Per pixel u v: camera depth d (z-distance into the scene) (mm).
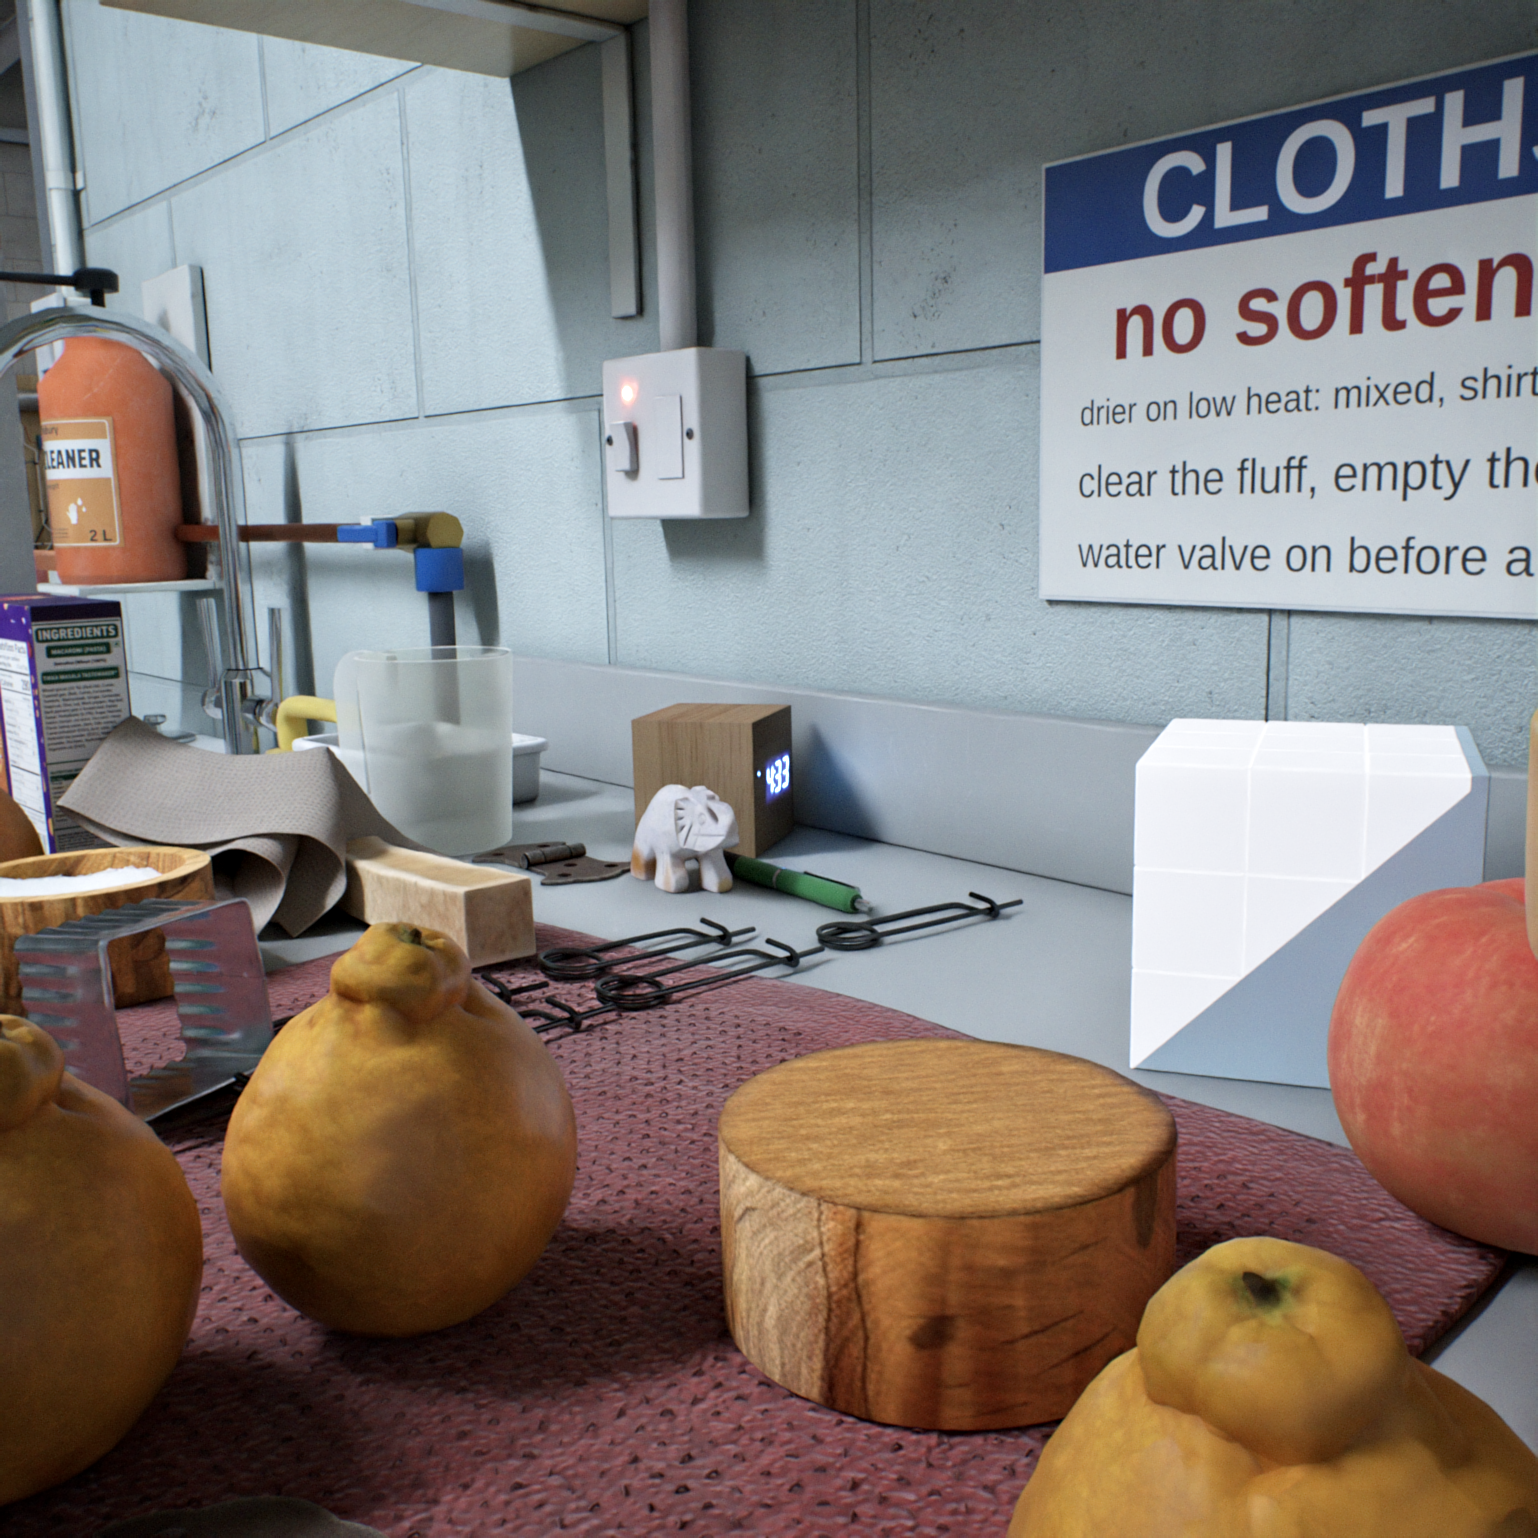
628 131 842
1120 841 633
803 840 754
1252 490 581
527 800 869
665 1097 420
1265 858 419
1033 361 657
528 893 548
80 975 398
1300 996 422
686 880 656
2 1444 235
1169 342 600
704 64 795
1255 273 568
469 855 738
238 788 631
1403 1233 335
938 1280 262
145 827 619
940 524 711
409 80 1025
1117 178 608
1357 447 547
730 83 782
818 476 770
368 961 292
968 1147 288
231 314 1301
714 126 796
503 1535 244
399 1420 276
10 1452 237
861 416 741
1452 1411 165
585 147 884
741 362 794
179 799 628
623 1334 303
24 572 2533
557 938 580
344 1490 256
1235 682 602
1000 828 683
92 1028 399
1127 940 572
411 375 1076
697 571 856
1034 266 650
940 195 685
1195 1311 165
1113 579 635
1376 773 405
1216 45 573
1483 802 397
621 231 858
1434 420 524
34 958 405
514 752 849
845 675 774
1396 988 319
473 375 1012
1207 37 575
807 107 742
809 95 740
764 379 792
